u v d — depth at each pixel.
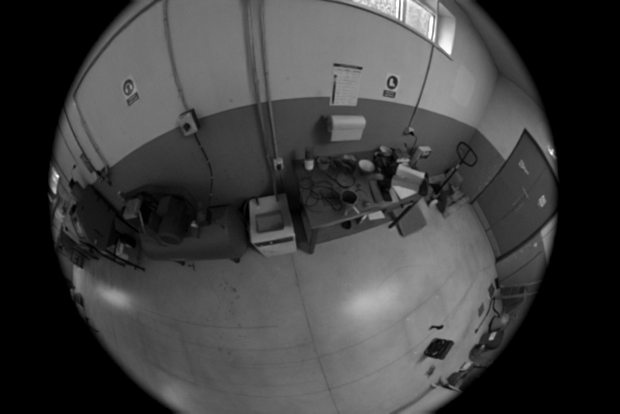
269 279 1.364
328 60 0.644
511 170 0.688
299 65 0.648
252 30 0.420
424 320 0.885
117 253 0.885
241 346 0.851
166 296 1.014
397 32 0.452
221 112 0.749
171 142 0.751
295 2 0.322
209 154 0.949
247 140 0.964
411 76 0.732
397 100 0.914
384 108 0.969
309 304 1.206
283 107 0.844
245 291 1.261
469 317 0.590
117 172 0.625
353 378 0.588
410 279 1.263
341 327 1.032
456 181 1.884
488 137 1.087
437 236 1.556
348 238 1.653
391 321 0.991
